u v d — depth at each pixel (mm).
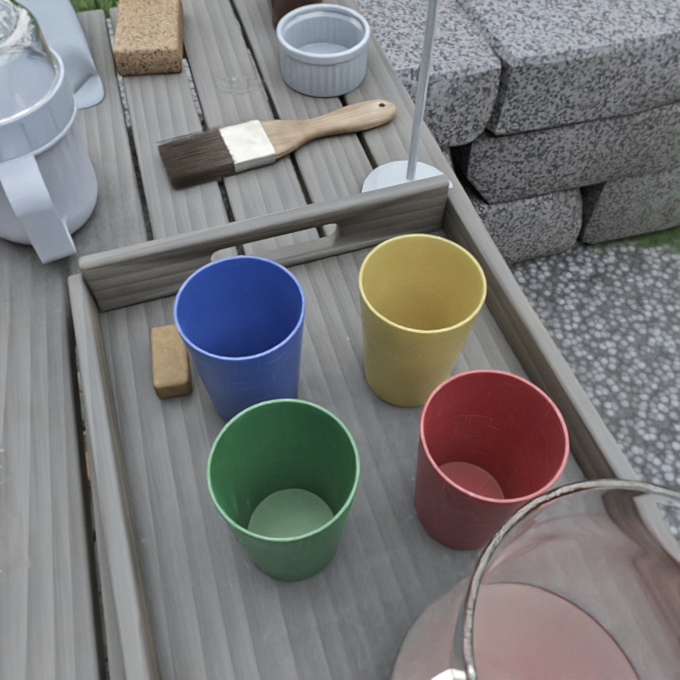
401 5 1125
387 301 446
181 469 427
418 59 1034
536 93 1100
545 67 1059
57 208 509
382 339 389
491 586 324
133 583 353
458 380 354
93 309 471
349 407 454
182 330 377
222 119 638
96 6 1173
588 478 424
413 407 454
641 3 1131
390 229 524
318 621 377
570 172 1285
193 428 443
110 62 687
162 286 492
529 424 366
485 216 1319
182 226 559
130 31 667
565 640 311
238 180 591
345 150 615
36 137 455
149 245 464
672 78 1158
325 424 346
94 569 413
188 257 477
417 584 389
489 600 321
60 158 486
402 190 498
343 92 658
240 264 399
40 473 435
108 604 390
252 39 713
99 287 472
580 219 1446
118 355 475
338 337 486
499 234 1371
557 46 1056
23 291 519
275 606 381
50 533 413
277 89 665
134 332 486
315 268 522
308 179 593
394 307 455
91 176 534
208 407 452
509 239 1399
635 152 1293
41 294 517
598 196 1390
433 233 545
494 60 1056
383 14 1105
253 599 383
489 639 311
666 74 1146
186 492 418
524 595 322
